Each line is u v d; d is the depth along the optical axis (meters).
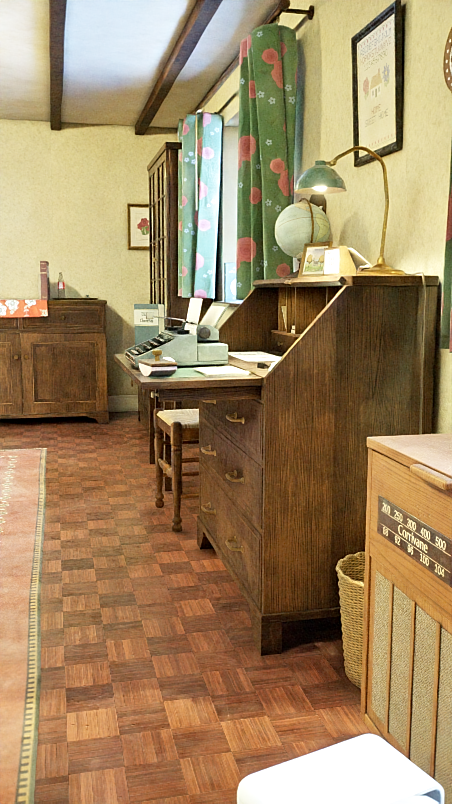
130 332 6.089
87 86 4.743
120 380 6.125
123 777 1.517
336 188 2.052
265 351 2.810
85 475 4.010
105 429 5.351
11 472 4.051
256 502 2.046
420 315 2.002
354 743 0.586
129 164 5.906
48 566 2.681
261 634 2.017
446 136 1.982
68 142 5.780
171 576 2.590
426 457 1.193
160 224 5.045
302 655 2.029
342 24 2.651
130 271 6.022
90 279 5.960
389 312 1.981
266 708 1.770
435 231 2.053
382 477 1.310
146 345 2.328
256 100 2.962
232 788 1.485
